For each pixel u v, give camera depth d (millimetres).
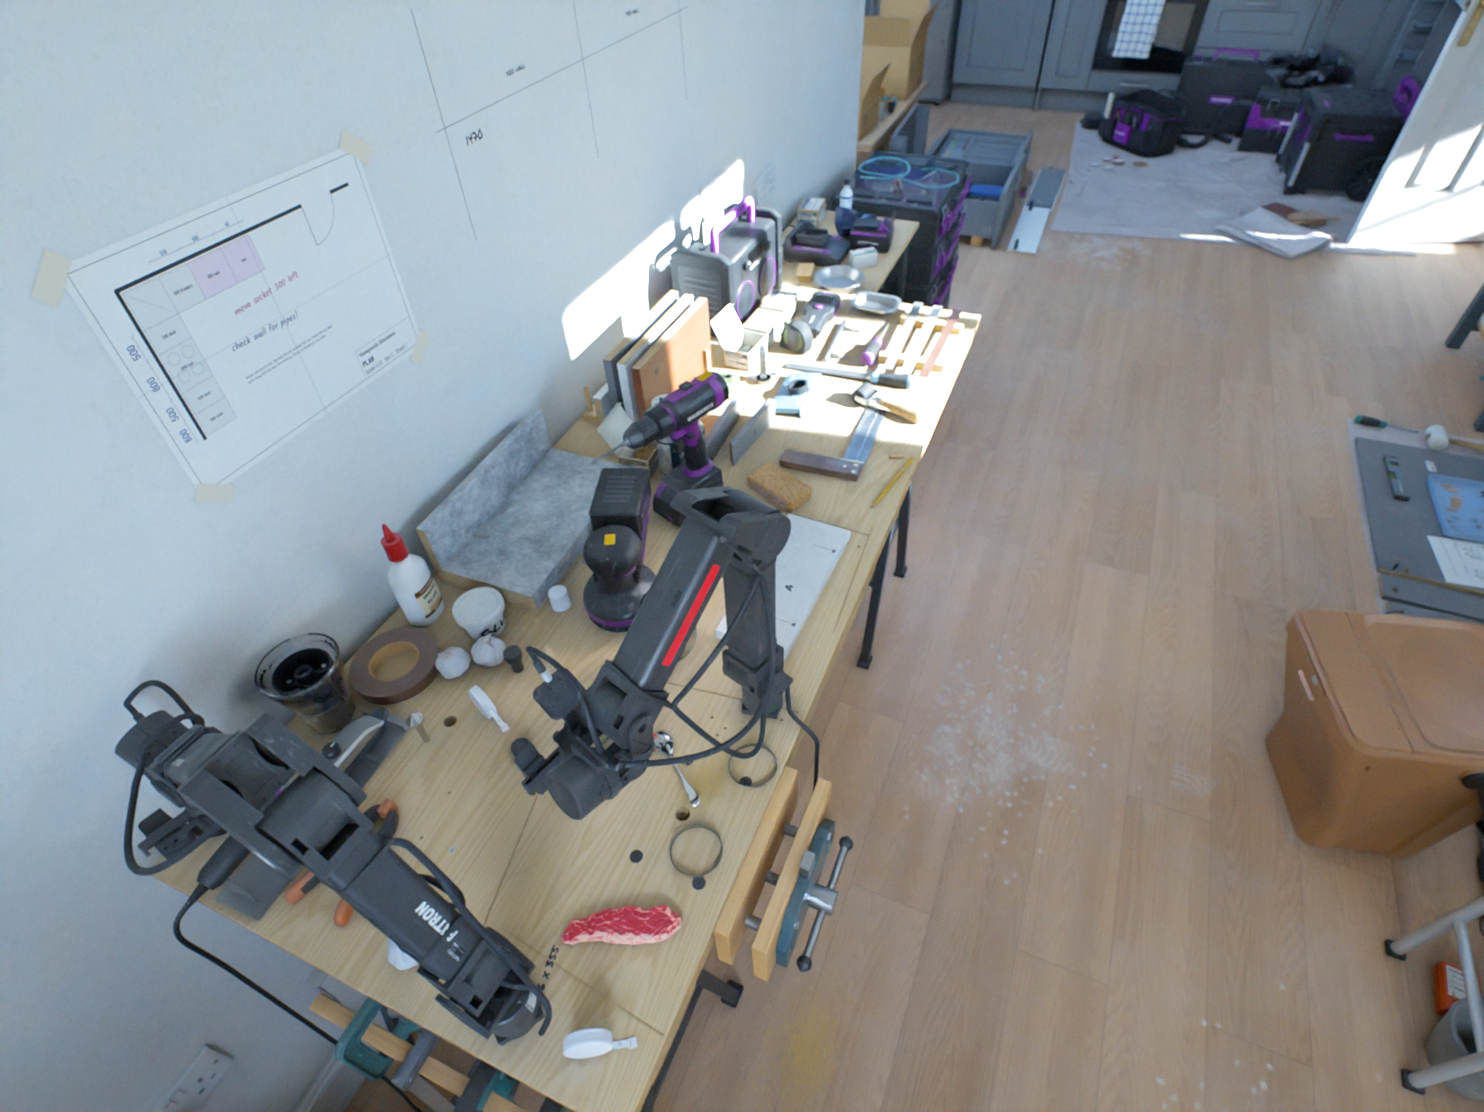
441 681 1222
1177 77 5192
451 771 1110
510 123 1316
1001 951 1716
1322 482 2736
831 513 1454
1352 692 1604
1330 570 2449
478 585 1329
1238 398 3104
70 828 941
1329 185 4360
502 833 1041
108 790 972
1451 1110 1484
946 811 1949
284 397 1057
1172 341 3419
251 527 1062
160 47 821
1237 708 2117
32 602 843
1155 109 5015
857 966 1708
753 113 2160
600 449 1623
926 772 2026
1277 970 1665
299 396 1077
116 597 922
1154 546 2556
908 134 4261
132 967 1066
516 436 1451
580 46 1429
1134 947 1710
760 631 990
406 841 731
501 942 830
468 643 1274
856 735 2112
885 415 1662
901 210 2609
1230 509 2662
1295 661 1756
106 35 776
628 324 1834
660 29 1649
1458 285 3646
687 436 1352
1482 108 3523
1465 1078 1450
